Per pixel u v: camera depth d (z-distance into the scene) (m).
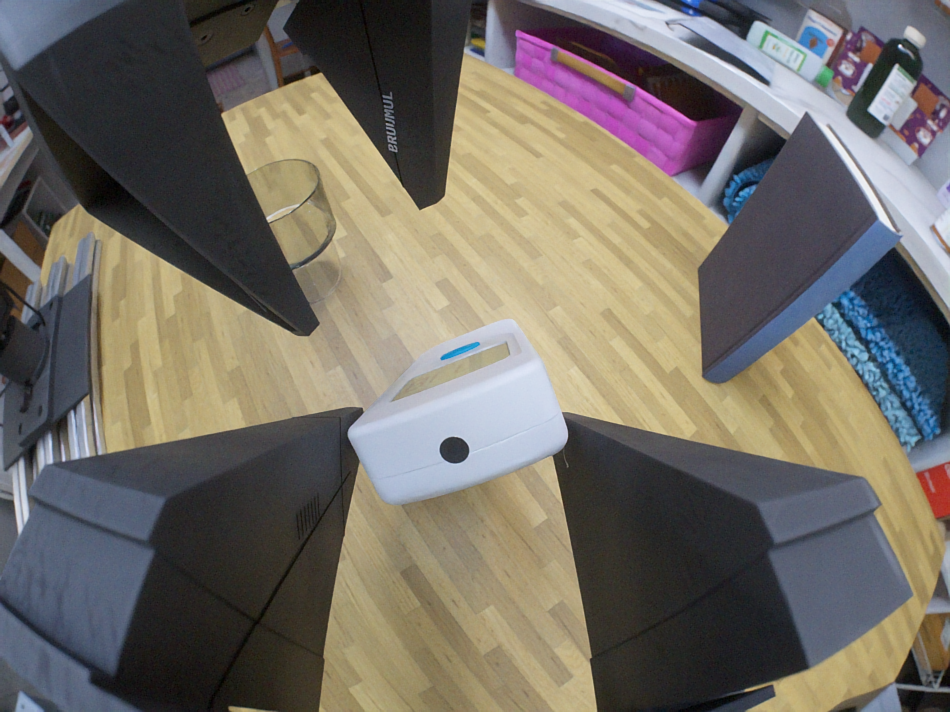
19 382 0.210
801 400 0.309
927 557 0.216
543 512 0.260
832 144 0.155
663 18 0.426
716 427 0.294
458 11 0.074
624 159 0.461
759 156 0.494
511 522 0.257
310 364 0.304
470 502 0.262
